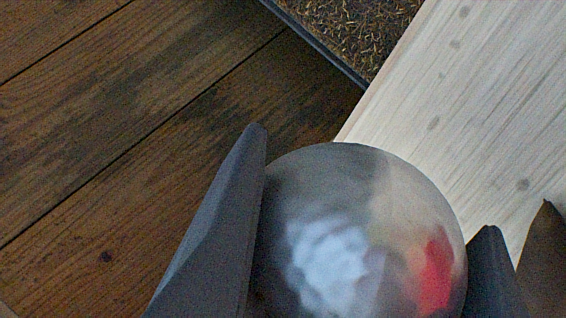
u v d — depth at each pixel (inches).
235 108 46.55
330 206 6.58
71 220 40.51
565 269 10.61
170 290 5.65
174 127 44.78
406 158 11.83
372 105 11.72
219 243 6.06
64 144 42.36
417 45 10.95
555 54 10.07
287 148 46.30
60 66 44.51
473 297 7.28
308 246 6.51
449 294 6.76
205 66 47.34
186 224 42.23
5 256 38.70
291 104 47.84
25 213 39.99
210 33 48.58
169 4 48.72
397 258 6.51
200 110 45.80
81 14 46.49
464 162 11.38
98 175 42.11
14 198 40.19
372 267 6.46
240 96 47.05
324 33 38.47
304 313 6.50
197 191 43.33
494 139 10.99
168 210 42.31
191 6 49.13
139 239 41.09
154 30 47.49
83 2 46.93
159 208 42.22
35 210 40.21
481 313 7.12
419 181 6.93
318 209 6.58
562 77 10.15
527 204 11.18
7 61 43.66
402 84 11.33
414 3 39.59
